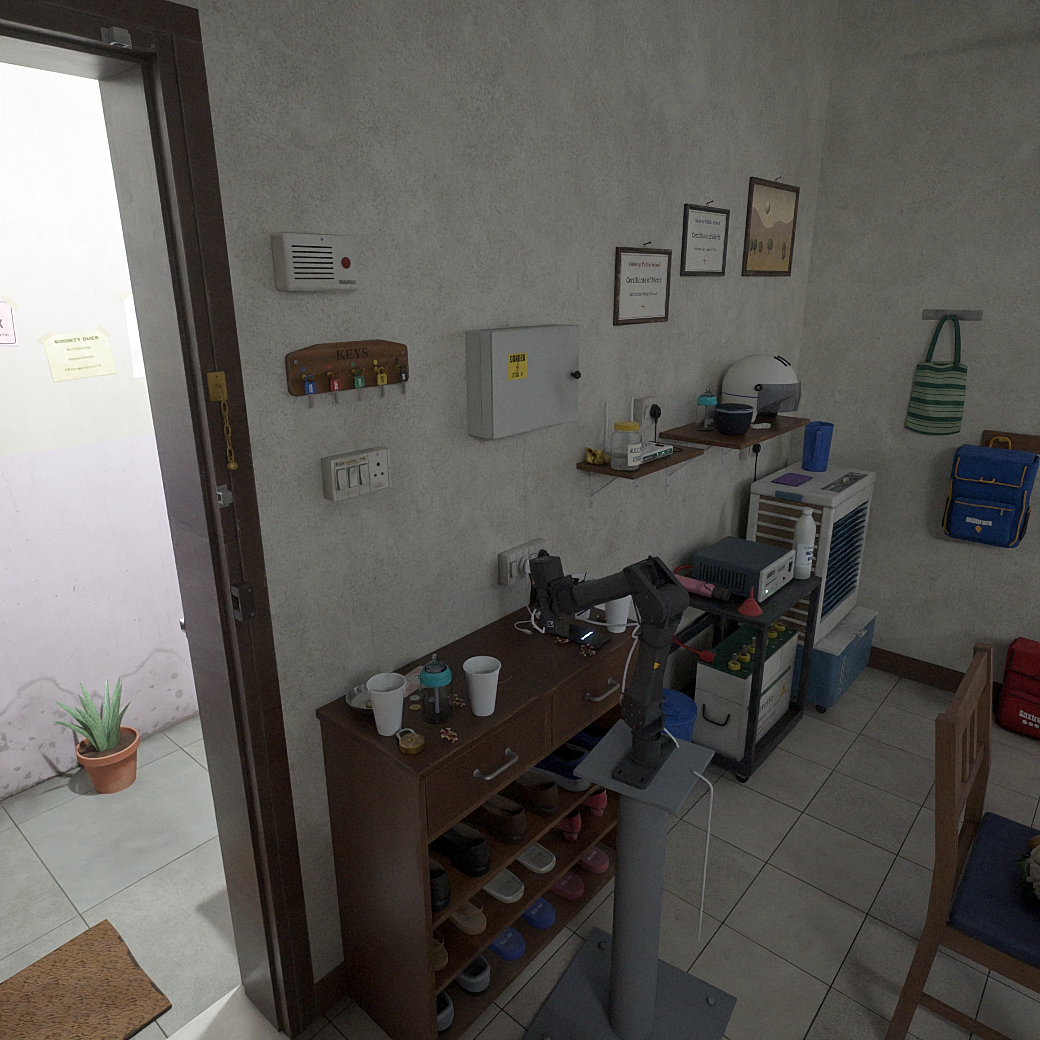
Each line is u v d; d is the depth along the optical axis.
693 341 2.570
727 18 2.324
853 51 2.917
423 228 1.582
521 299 1.860
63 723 2.479
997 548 2.994
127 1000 1.856
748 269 2.762
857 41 2.900
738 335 2.826
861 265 3.077
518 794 1.907
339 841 1.705
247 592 1.400
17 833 2.436
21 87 2.235
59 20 1.031
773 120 2.693
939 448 3.046
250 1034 1.778
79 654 2.689
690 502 2.799
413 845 1.492
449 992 1.813
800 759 2.792
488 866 1.687
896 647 3.353
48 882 2.236
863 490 3.082
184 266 1.229
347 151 1.409
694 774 1.522
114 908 2.142
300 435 1.454
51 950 2.009
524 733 1.671
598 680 1.878
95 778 2.587
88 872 2.273
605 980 1.900
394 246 1.534
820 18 2.816
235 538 1.392
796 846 2.364
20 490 2.443
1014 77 2.614
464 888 1.653
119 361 2.594
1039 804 2.550
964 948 1.568
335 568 1.584
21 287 2.334
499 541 1.985
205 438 1.326
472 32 1.578
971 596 3.099
